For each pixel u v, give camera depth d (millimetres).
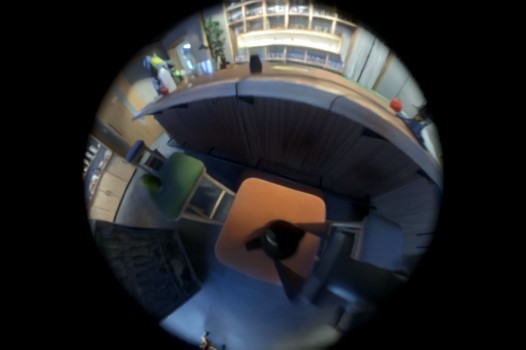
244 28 561
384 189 545
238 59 1120
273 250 219
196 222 907
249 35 721
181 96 254
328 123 406
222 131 762
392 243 184
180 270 515
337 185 841
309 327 322
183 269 550
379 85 636
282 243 257
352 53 503
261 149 819
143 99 1009
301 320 390
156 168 1221
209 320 375
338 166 630
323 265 85
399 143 126
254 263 236
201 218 530
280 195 327
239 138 782
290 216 294
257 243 180
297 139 589
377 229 232
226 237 274
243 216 301
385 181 478
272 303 528
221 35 668
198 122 729
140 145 642
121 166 940
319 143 542
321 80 193
